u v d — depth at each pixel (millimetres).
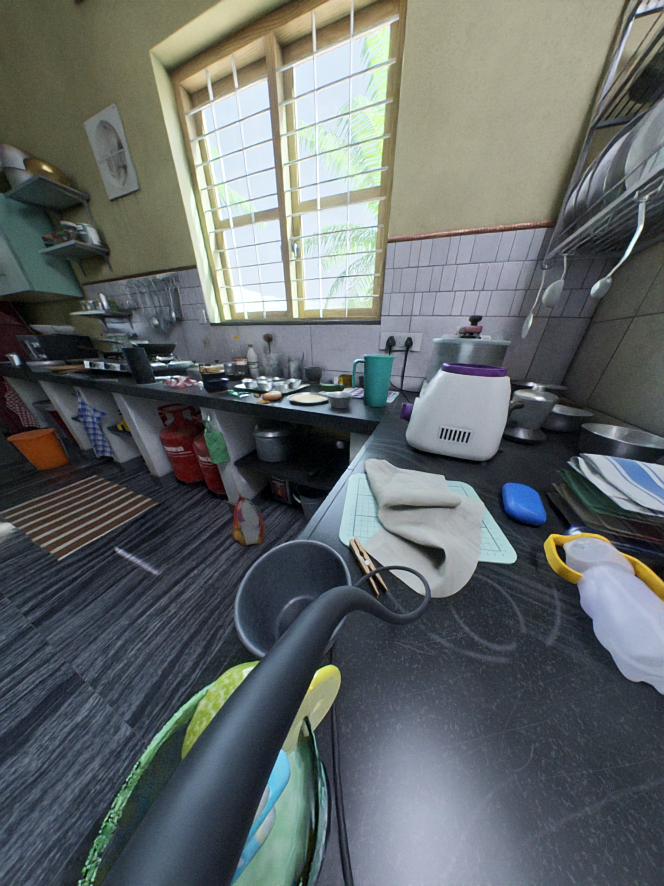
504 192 771
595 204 541
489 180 771
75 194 1365
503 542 282
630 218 540
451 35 659
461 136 748
